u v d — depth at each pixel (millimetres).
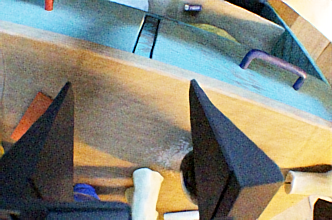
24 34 244
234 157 95
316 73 541
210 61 356
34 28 257
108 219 72
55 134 108
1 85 299
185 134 352
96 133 362
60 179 112
